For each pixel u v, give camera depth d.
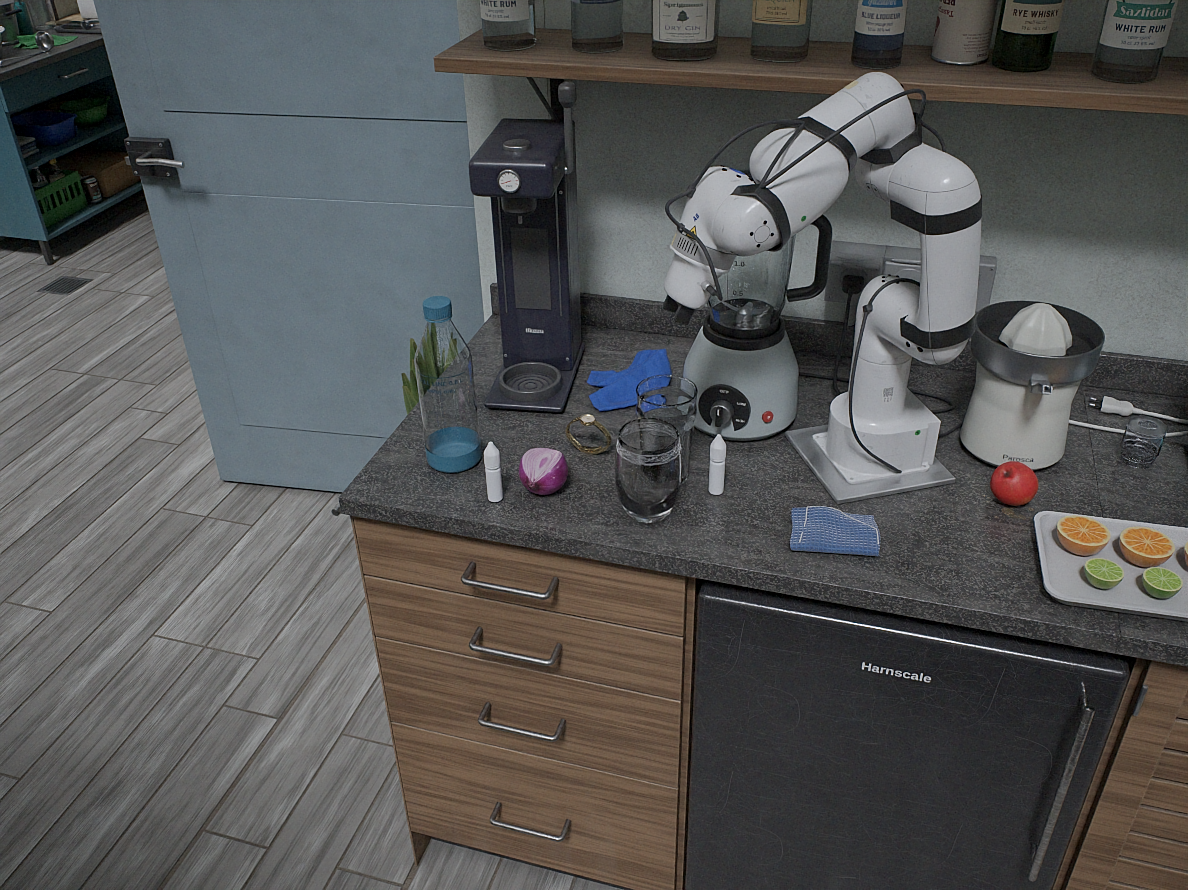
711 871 1.735
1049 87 1.345
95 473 3.179
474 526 1.474
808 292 1.516
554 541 1.444
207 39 2.372
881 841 1.573
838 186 1.187
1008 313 1.551
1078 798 1.412
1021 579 1.341
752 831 1.649
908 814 1.525
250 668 2.486
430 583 1.593
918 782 1.484
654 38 1.493
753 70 1.448
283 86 2.398
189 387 3.597
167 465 3.205
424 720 1.779
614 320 1.931
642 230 1.840
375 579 1.625
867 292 1.422
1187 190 1.548
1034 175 1.599
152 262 4.492
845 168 1.188
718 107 1.686
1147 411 1.644
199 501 3.047
